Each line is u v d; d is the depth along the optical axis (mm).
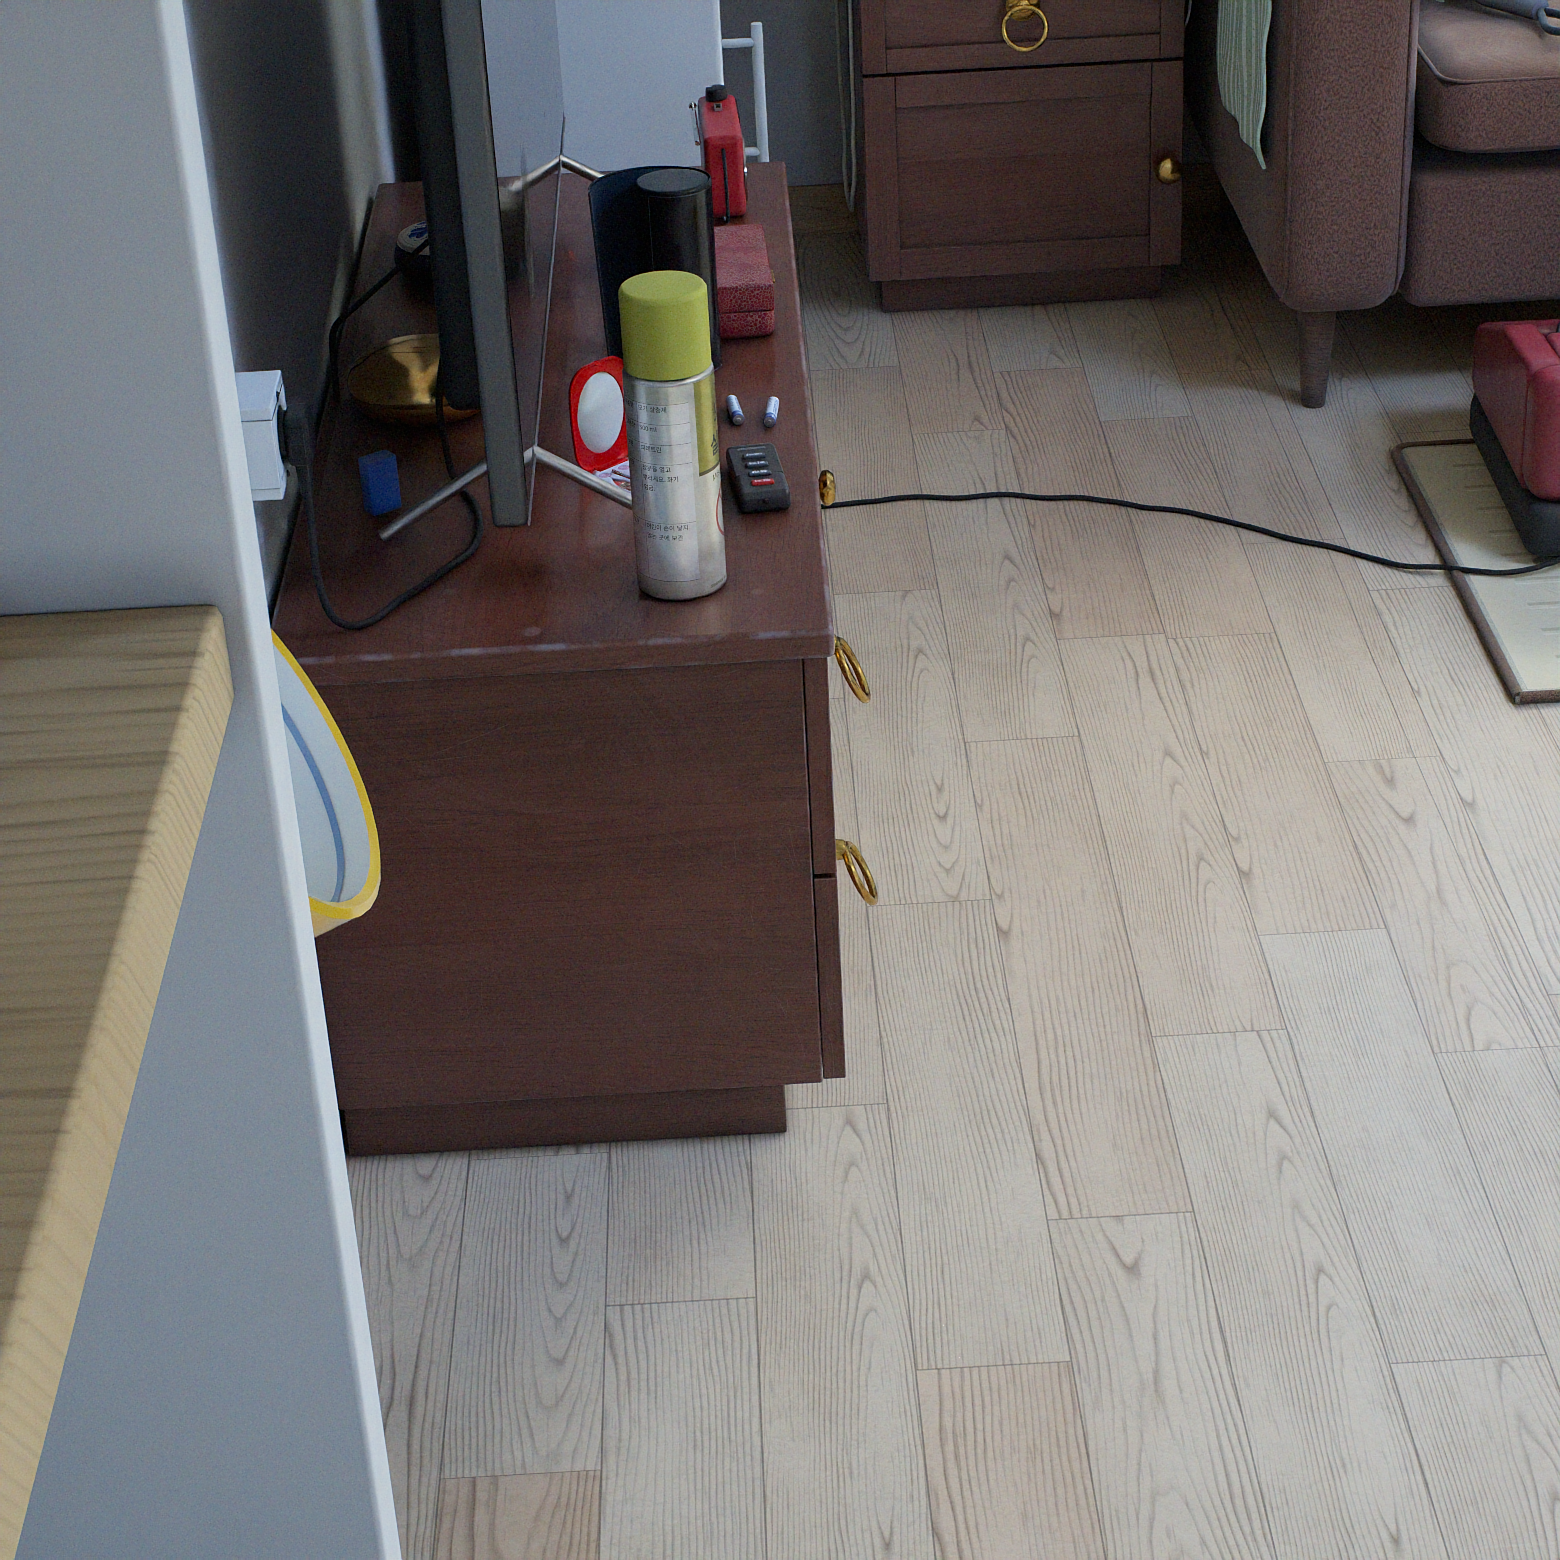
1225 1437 2184
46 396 476
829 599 2319
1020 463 3641
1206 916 2772
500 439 2265
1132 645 3230
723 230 2871
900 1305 2325
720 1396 2246
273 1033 533
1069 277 4060
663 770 2331
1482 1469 2144
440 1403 2254
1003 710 3121
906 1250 2382
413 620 2317
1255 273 4138
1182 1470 2157
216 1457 579
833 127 4288
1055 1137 2498
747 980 2424
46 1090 378
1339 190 3539
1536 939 2715
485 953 2404
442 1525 2144
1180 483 3572
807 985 2428
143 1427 575
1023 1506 2134
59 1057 384
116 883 419
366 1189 2481
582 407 2509
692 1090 2496
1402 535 3426
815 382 3883
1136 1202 2420
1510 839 2861
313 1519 587
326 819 609
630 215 2694
